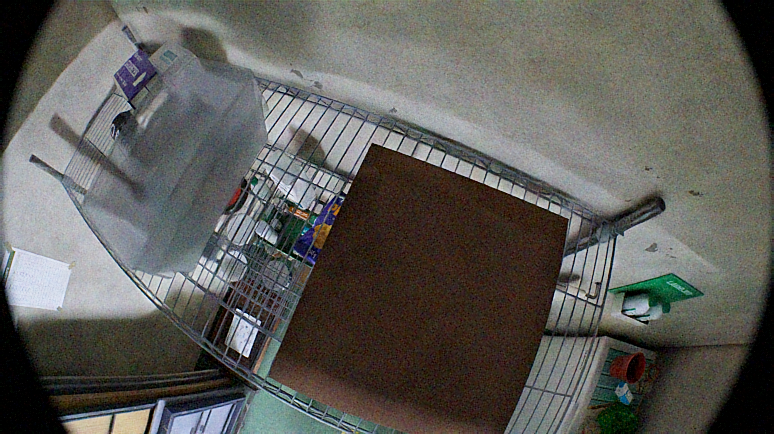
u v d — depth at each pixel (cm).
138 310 101.8
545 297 40.8
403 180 47.0
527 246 43.7
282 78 54.5
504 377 36.7
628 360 92.3
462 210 45.6
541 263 42.7
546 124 36.9
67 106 44.3
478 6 26.1
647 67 20.1
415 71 39.9
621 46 20.5
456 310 40.4
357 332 39.0
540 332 38.9
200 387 132.3
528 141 41.9
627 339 122.3
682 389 75.3
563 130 36.0
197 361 167.0
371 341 38.6
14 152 30.2
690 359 80.9
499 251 43.4
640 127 27.2
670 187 30.8
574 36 23.2
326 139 71.5
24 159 33.9
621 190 38.7
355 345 38.3
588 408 97.4
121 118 44.1
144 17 46.1
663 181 31.1
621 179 36.8
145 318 107.7
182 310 140.0
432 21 30.7
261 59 50.7
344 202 45.5
